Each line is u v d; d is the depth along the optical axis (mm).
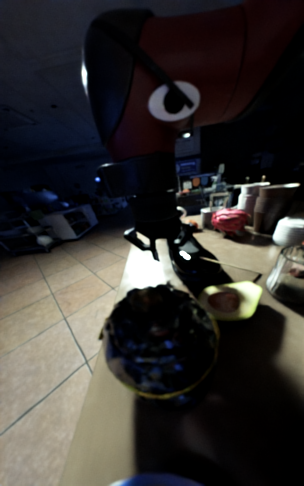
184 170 3405
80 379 722
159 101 126
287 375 136
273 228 408
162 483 66
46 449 535
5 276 1887
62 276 1683
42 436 566
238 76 124
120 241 2513
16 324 1110
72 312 1144
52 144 4749
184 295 125
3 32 1480
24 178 6336
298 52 117
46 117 3131
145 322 90
